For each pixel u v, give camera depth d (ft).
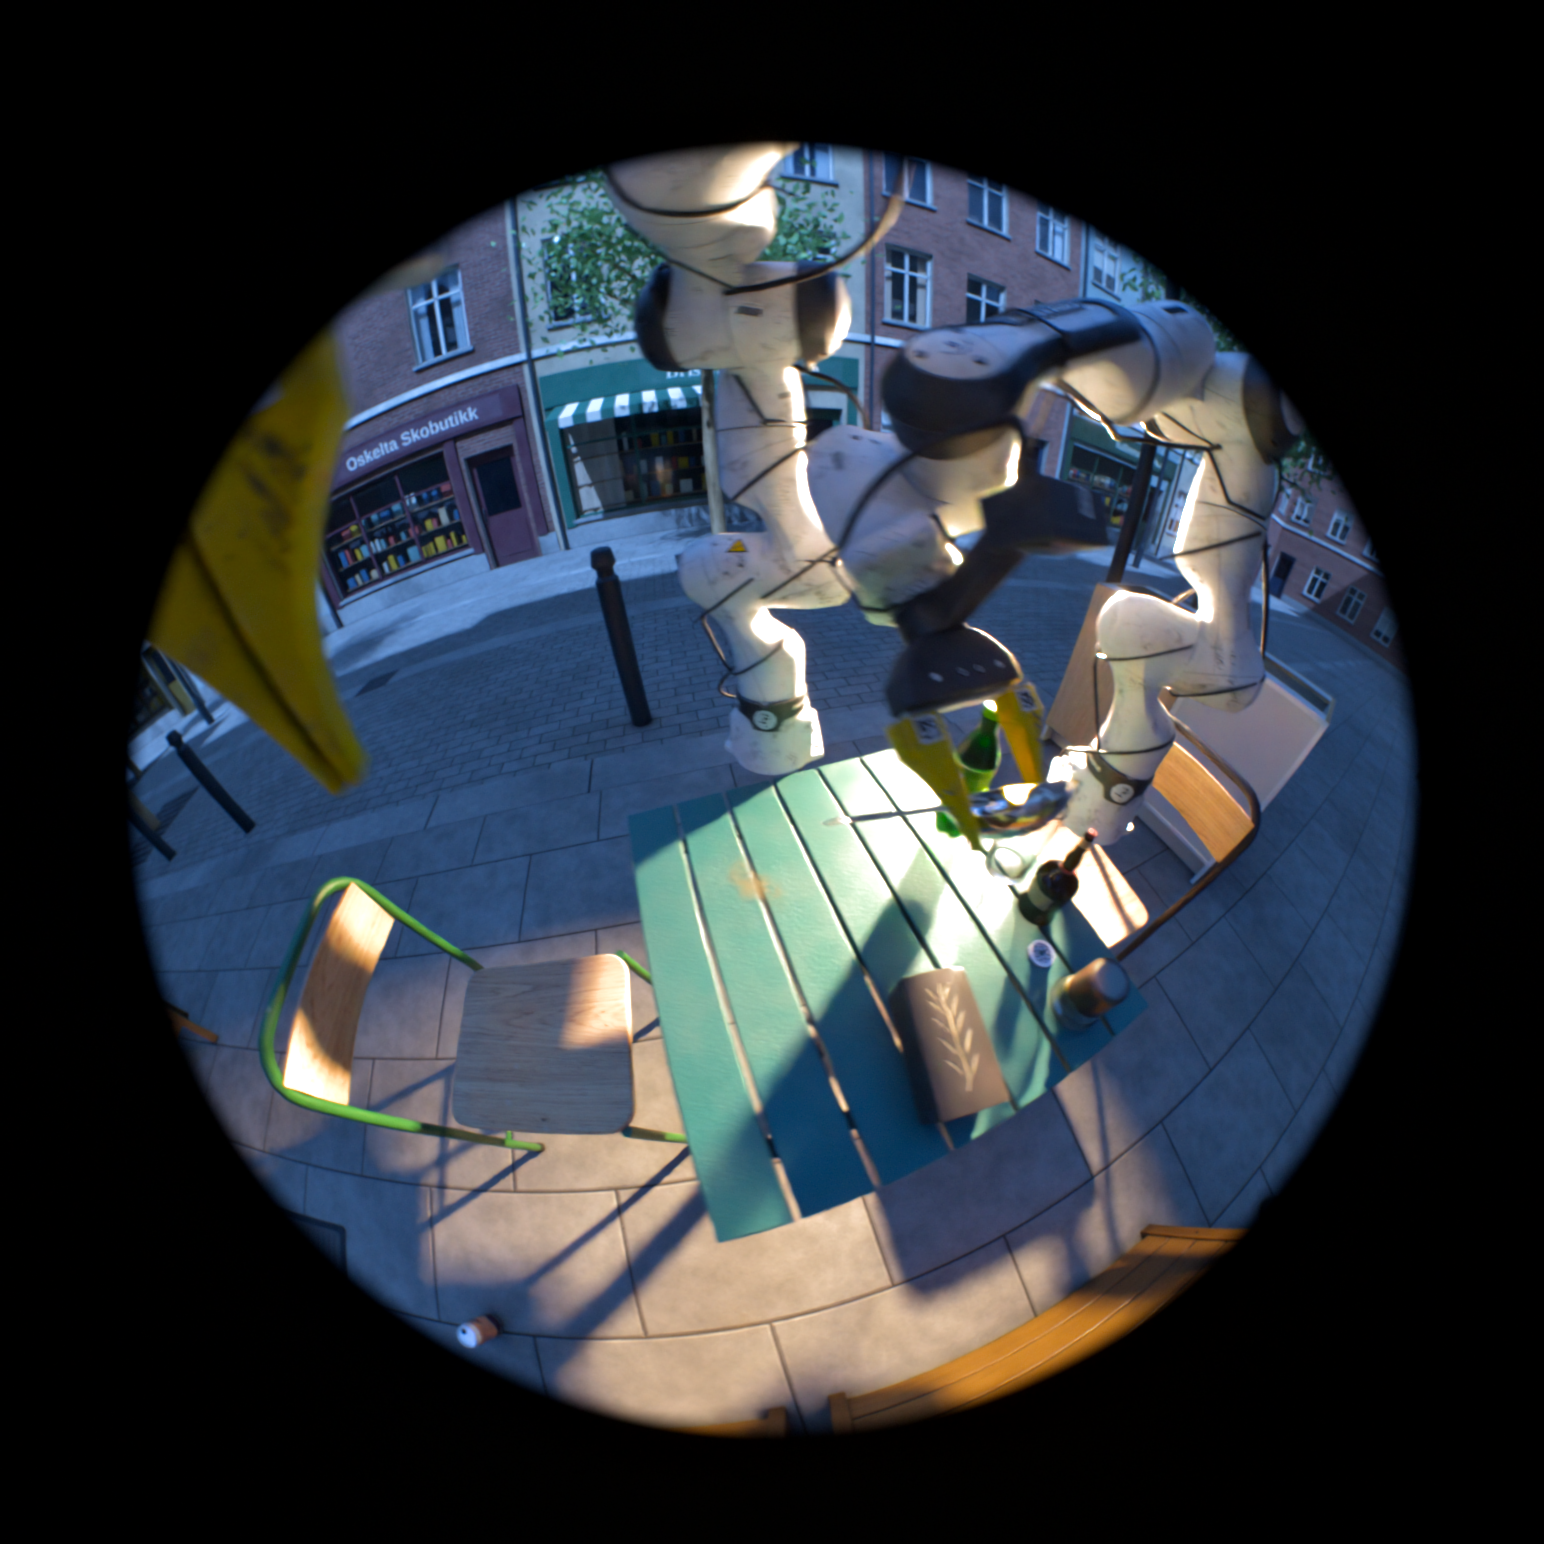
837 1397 1.052
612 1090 1.846
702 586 1.695
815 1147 1.064
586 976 2.343
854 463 0.861
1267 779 2.831
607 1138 2.650
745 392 1.074
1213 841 1.906
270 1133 1.743
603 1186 2.344
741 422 1.177
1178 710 3.832
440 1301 1.261
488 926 4.121
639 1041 3.311
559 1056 1.960
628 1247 1.988
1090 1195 1.948
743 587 1.659
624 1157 2.545
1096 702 1.634
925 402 0.577
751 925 1.693
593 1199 2.251
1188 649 1.146
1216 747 3.425
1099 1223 1.743
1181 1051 2.622
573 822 5.310
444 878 4.595
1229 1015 2.702
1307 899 3.381
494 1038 1.990
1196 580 1.056
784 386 1.088
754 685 2.020
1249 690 1.028
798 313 0.736
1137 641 1.286
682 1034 1.360
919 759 0.831
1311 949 2.840
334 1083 1.026
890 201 0.273
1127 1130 2.260
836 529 0.957
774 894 1.801
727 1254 2.002
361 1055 2.765
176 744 3.298
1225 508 0.814
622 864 4.798
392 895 4.343
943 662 0.867
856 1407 0.924
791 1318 1.606
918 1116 1.110
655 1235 2.085
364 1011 3.136
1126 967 3.425
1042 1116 2.564
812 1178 0.989
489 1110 1.667
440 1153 2.277
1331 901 3.209
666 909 1.754
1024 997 1.390
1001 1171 2.297
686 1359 1.321
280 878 4.371
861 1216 2.196
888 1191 2.325
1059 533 0.479
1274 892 3.629
